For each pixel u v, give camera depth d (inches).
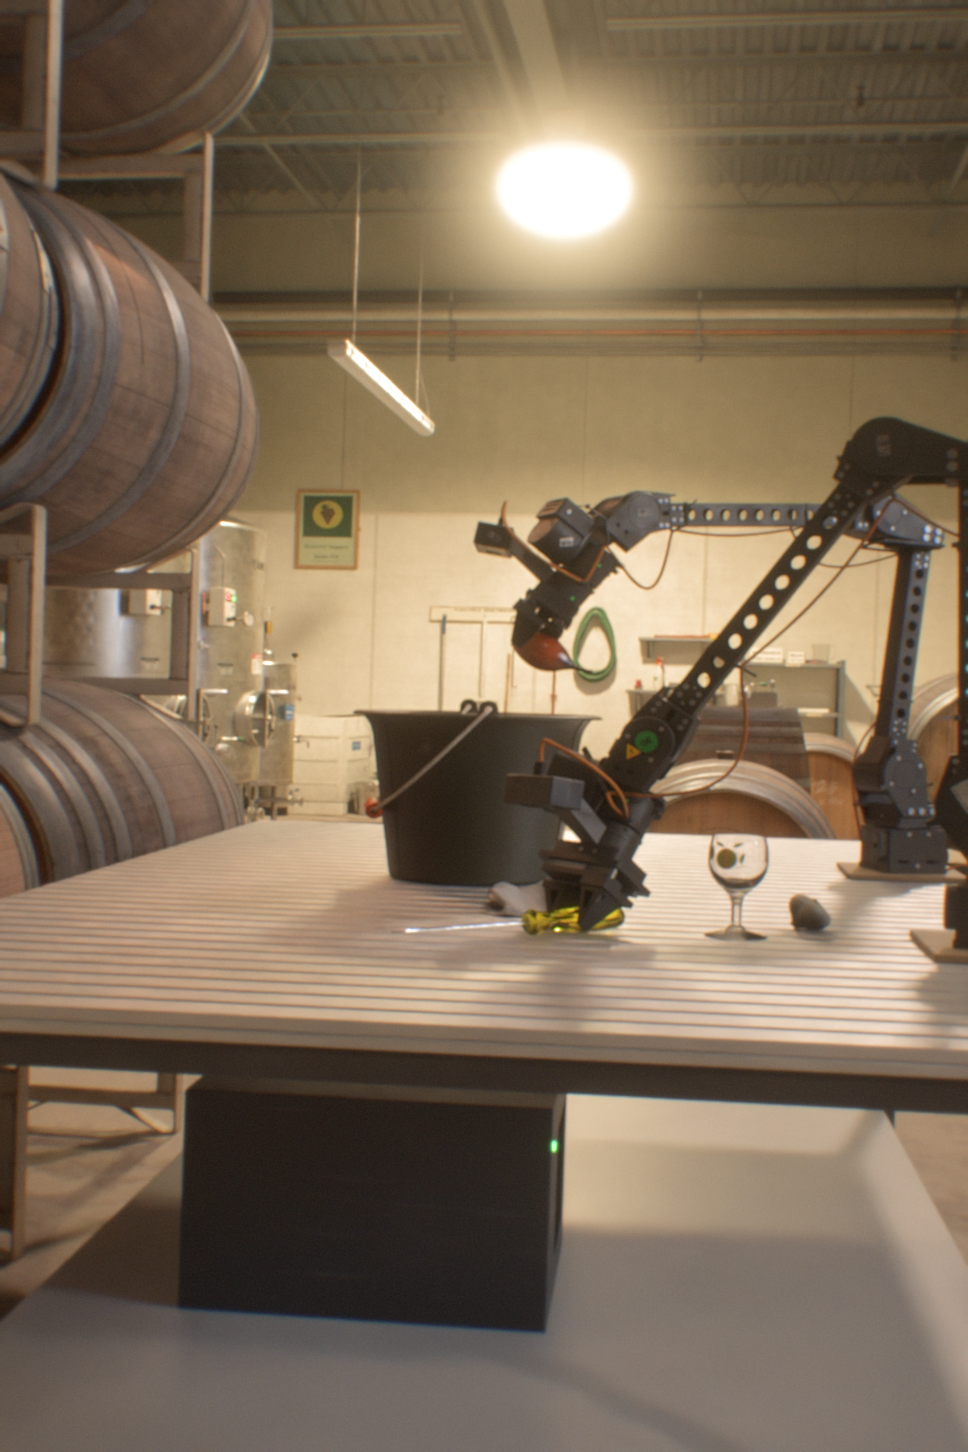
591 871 63.39
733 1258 77.24
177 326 102.95
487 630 470.26
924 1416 60.64
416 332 469.15
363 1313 68.26
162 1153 119.85
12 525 98.81
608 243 464.40
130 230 483.65
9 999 47.72
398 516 473.49
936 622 453.06
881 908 74.72
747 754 243.44
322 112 390.75
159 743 110.05
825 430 456.66
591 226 437.55
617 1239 79.48
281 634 478.60
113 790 99.69
